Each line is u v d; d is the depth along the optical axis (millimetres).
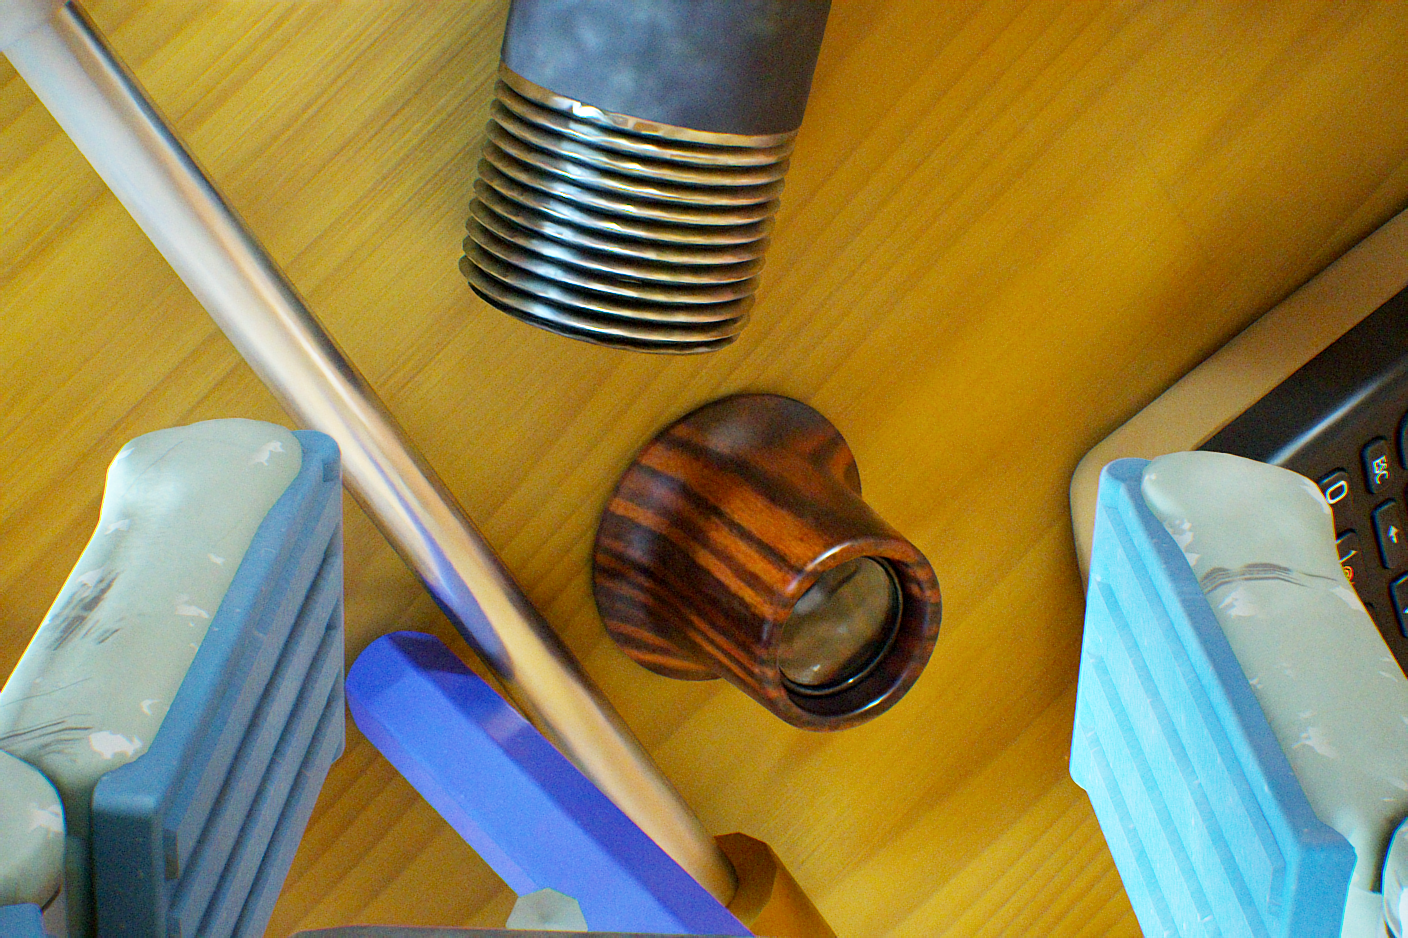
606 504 392
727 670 384
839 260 397
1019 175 406
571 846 341
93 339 350
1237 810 169
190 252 332
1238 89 419
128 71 324
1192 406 424
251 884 185
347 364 348
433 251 367
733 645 379
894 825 437
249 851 180
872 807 434
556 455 386
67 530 357
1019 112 402
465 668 375
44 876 157
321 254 360
